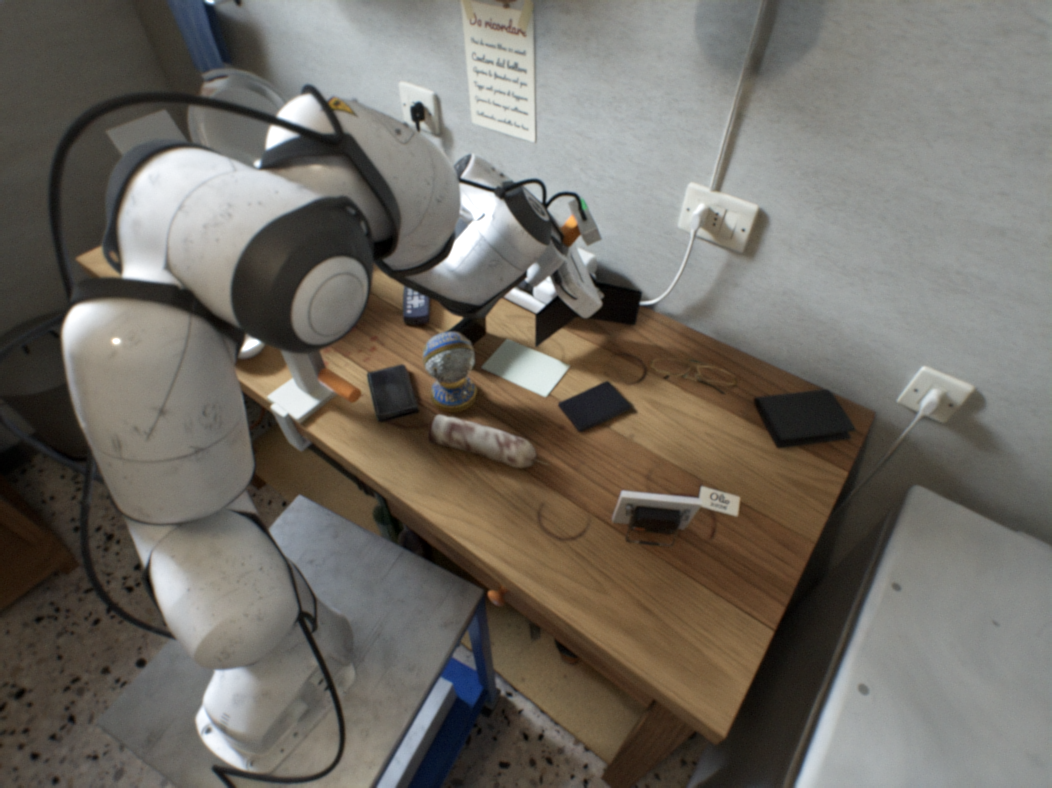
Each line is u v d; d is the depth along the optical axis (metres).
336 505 1.649
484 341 1.041
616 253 1.085
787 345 0.981
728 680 0.676
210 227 0.377
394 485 0.844
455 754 1.208
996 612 0.761
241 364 0.999
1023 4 0.572
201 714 0.779
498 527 0.801
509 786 1.343
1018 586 0.784
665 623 0.718
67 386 1.531
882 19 0.644
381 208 0.472
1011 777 0.641
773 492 0.842
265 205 0.384
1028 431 0.824
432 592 0.900
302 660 0.733
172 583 0.515
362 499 1.662
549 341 1.043
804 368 0.988
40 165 1.583
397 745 0.785
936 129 0.675
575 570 0.762
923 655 0.725
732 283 0.971
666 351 1.029
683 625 0.716
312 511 0.990
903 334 0.848
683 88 0.823
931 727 0.673
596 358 1.016
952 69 0.634
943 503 0.867
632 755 1.042
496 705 1.453
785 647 1.118
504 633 1.421
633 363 1.010
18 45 1.436
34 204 1.612
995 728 0.673
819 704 0.747
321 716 0.779
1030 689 0.700
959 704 0.689
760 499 0.834
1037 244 0.684
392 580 0.912
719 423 0.924
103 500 1.823
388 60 1.135
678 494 0.838
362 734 0.773
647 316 1.089
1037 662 0.721
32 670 1.496
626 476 0.857
